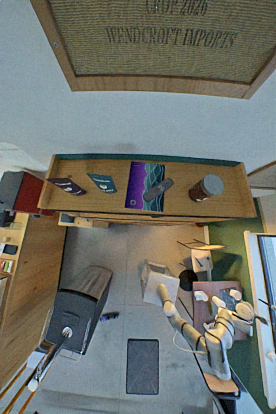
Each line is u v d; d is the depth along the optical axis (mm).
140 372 1421
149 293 1207
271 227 927
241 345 1069
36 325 1243
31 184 683
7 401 1317
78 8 150
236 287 1099
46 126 384
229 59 195
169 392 1356
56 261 1649
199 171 553
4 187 605
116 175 549
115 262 1856
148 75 228
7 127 384
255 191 907
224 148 452
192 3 142
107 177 382
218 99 275
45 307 1399
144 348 1506
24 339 1082
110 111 330
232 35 166
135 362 1457
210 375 935
